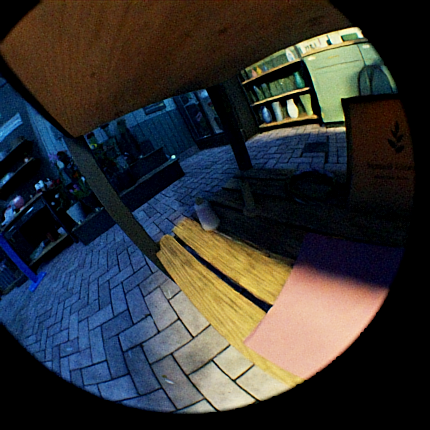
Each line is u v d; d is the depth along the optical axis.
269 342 0.109
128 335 0.340
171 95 0.457
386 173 0.099
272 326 0.134
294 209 0.346
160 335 0.326
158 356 0.242
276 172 0.562
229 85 1.722
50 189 1.518
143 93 0.317
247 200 0.418
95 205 1.449
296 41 0.204
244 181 0.416
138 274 0.681
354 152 0.164
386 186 0.104
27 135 1.346
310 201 0.309
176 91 0.435
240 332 0.154
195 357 0.220
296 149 1.059
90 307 0.516
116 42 0.104
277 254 0.267
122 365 0.201
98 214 1.413
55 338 0.266
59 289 0.725
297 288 0.169
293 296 0.161
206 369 0.171
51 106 0.134
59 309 0.506
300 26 0.122
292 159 0.960
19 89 0.068
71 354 0.200
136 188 1.637
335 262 0.153
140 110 2.386
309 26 0.112
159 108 2.555
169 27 0.114
